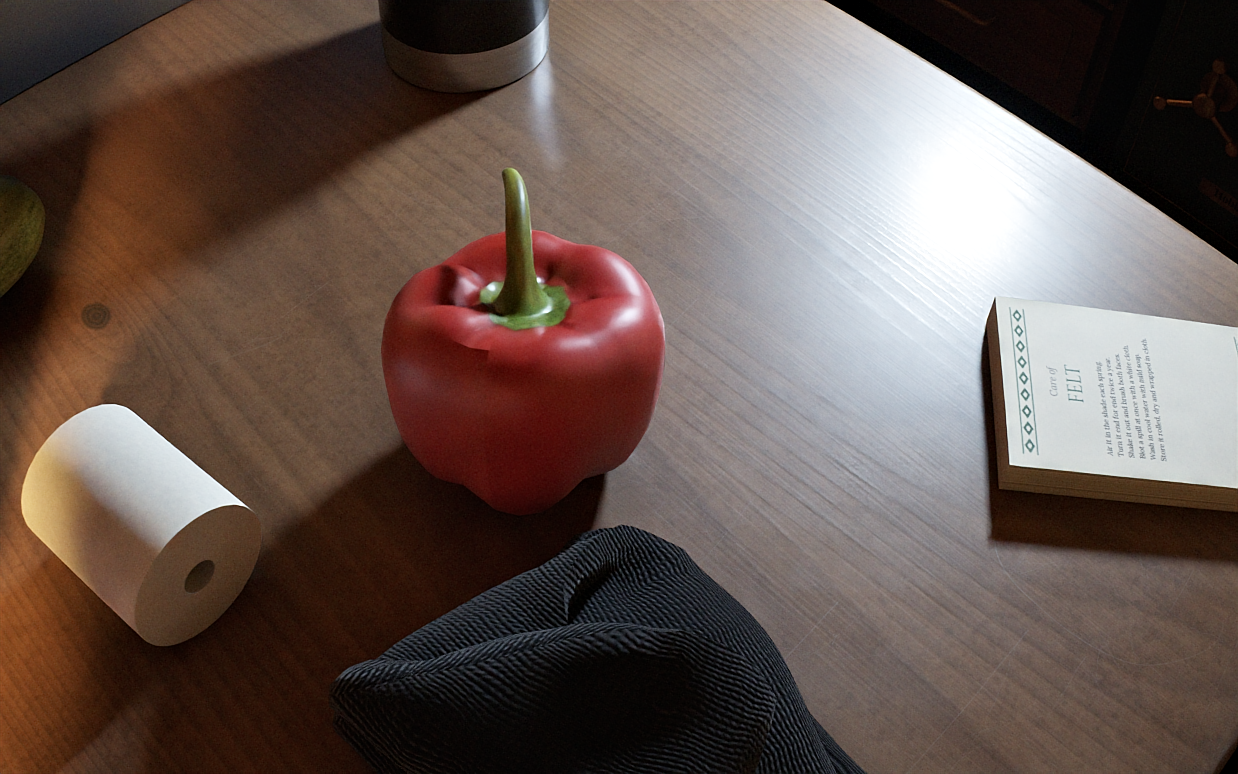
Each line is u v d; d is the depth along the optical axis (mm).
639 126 520
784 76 544
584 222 485
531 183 498
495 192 494
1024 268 477
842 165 509
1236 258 1689
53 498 350
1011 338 436
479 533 399
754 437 425
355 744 331
